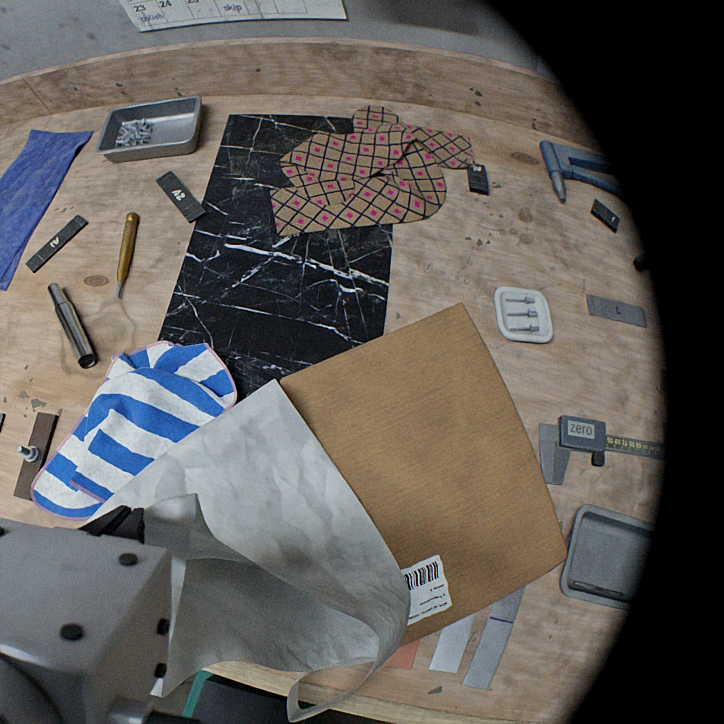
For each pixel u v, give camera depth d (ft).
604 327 1.048
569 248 1.173
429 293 1.430
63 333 2.050
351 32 1.479
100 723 0.402
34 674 0.393
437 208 1.478
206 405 1.603
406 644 1.140
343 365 1.492
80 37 2.058
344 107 1.801
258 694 3.076
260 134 1.943
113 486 1.698
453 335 1.342
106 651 0.400
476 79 1.292
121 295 1.983
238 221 1.848
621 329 1.002
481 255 1.362
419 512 1.244
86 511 1.724
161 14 1.765
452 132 1.522
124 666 0.445
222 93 2.119
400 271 1.500
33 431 1.926
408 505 1.268
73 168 2.390
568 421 1.042
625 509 0.869
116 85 2.293
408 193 1.498
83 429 1.855
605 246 1.077
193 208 1.942
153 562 0.527
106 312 1.988
